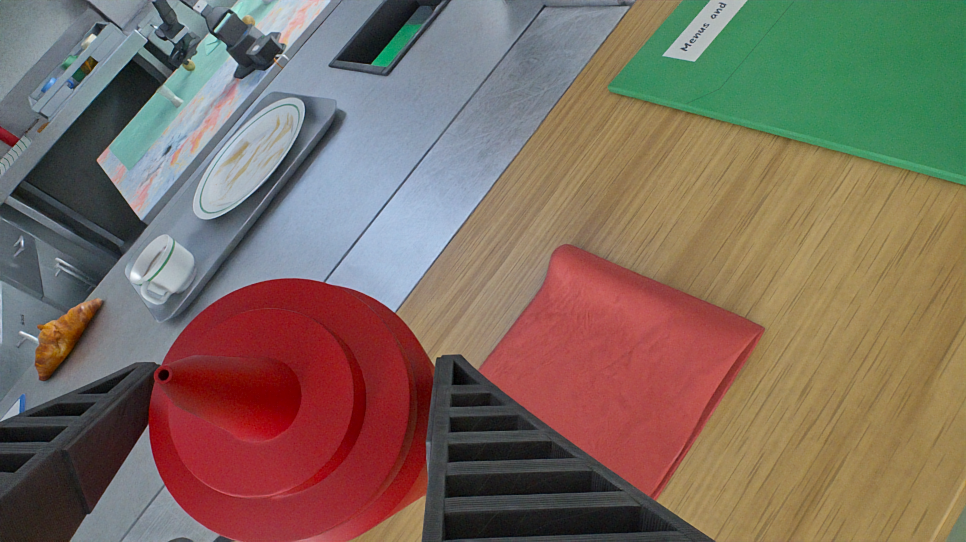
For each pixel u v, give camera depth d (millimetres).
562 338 472
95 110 3219
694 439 378
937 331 336
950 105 393
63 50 3030
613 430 408
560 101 647
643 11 652
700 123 519
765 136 474
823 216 411
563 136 612
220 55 2349
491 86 738
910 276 359
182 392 74
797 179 437
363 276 671
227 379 80
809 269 396
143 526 648
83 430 98
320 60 1133
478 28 845
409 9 1129
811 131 443
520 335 495
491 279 558
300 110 982
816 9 505
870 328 356
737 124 494
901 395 329
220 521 105
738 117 489
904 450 315
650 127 550
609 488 84
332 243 749
